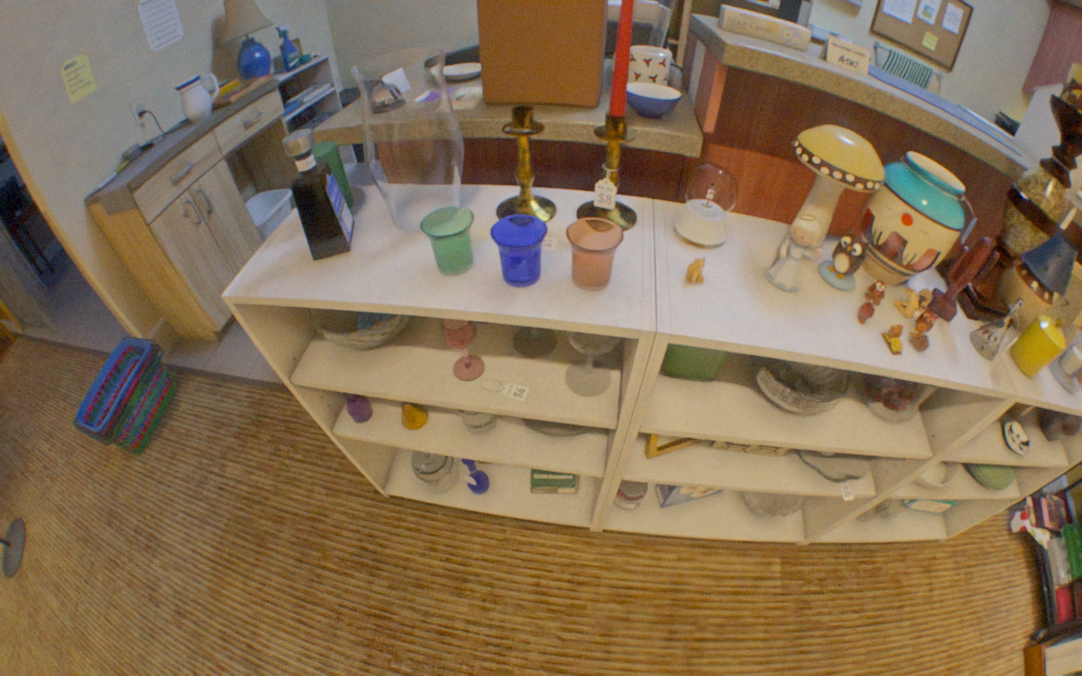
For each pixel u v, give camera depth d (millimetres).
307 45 1795
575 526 1124
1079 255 590
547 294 487
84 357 1402
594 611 991
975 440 629
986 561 995
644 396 563
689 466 811
